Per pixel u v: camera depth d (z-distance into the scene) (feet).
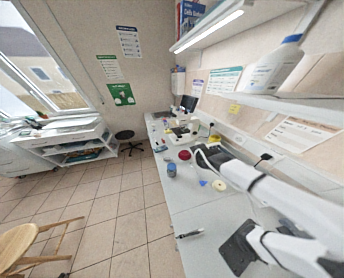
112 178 4.628
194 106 1.948
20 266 2.491
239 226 1.254
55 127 3.802
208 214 1.372
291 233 1.144
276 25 1.231
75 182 4.503
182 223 1.296
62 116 4.717
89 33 3.069
